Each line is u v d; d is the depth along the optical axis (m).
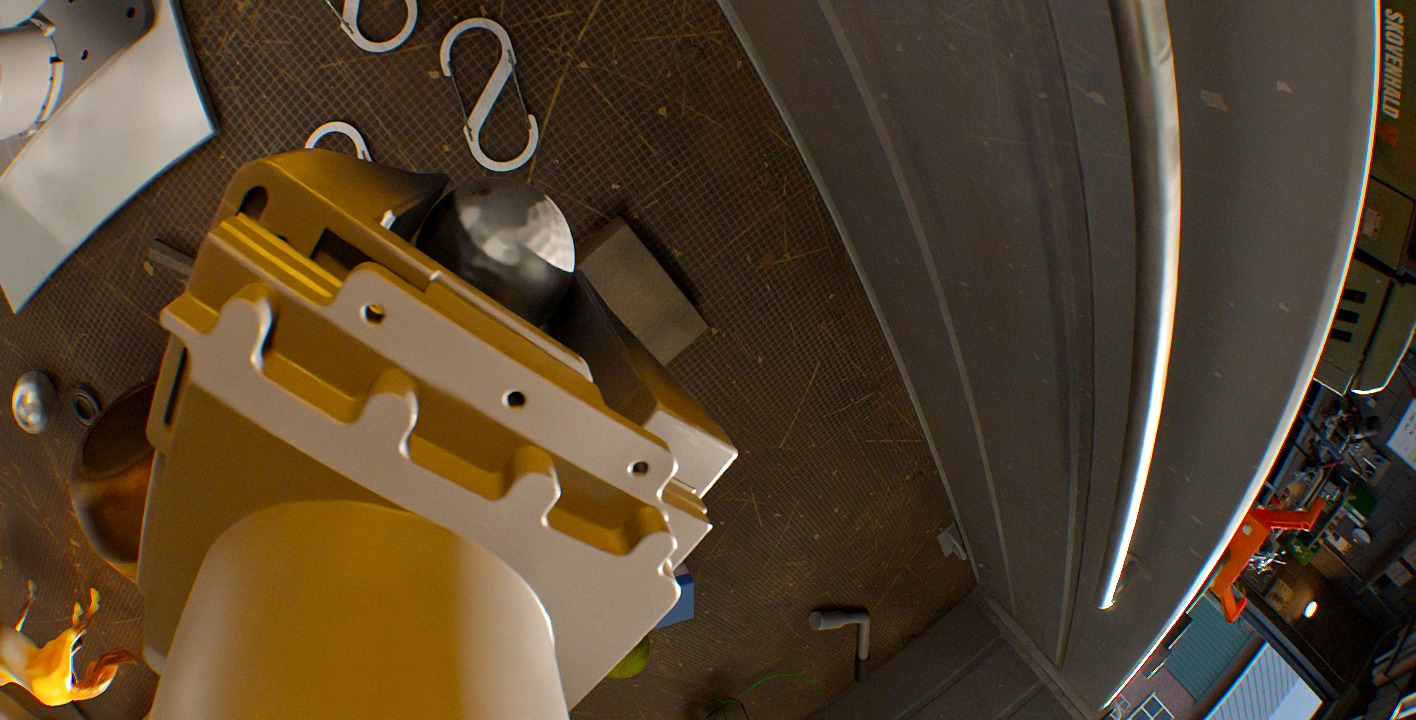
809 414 0.488
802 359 0.454
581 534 0.073
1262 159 0.088
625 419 0.076
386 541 0.055
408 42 0.237
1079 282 0.203
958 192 0.240
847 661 0.813
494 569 0.065
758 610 0.620
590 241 0.333
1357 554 2.685
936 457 0.611
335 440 0.054
